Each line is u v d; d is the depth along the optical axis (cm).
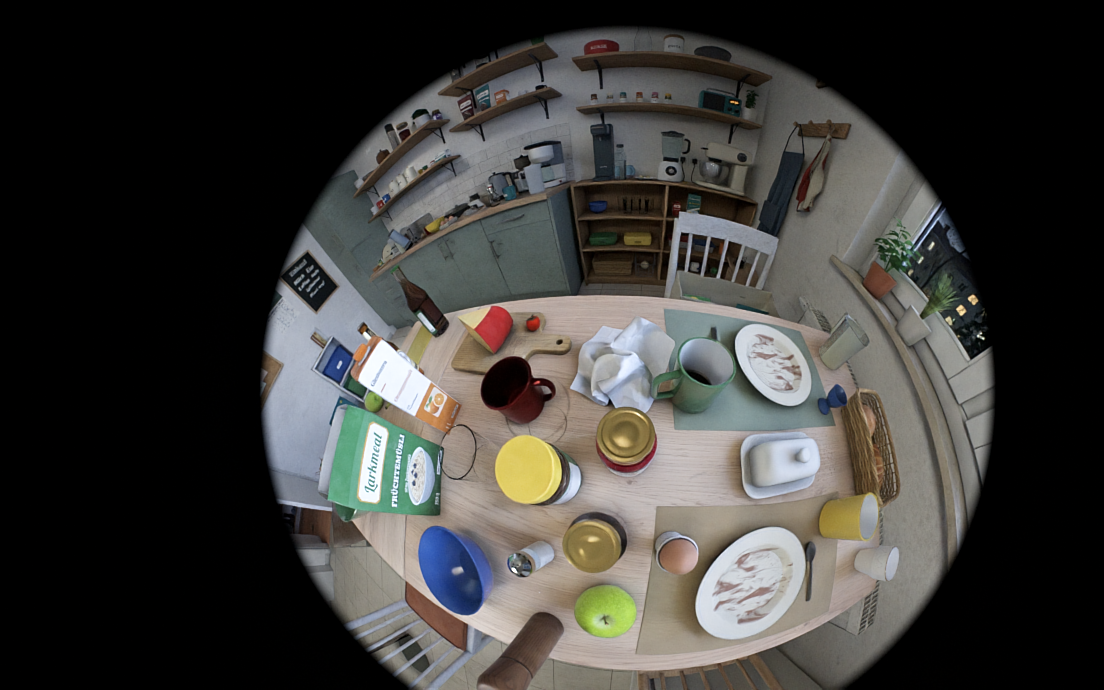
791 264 72.0
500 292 139.1
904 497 17.1
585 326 41.9
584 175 95.9
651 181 83.9
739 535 23.8
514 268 120.2
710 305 45.3
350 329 91.7
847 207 26.5
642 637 16.4
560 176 85.4
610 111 48.4
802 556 18.6
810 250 55.5
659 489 28.0
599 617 14.6
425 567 14.3
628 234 131.8
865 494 15.7
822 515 22.1
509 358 28.9
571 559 15.7
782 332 42.1
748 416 32.5
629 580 21.6
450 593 14.2
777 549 20.7
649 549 23.9
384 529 18.9
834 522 18.6
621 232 142.9
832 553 18.7
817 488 25.6
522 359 28.5
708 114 40.2
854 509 15.8
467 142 46.9
